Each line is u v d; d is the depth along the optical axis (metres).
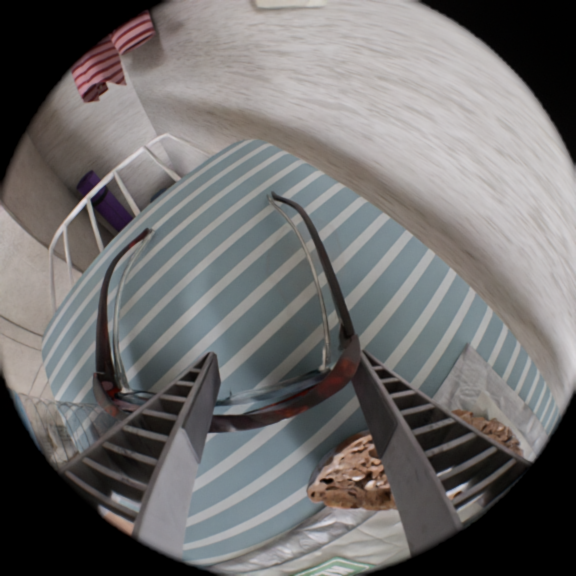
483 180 0.140
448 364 0.123
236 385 0.130
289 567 0.064
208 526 0.086
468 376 0.116
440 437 0.055
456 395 0.113
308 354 0.134
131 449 0.050
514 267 0.159
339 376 0.090
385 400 0.072
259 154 0.205
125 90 0.591
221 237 0.170
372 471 0.090
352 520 0.086
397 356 0.129
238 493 0.100
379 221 0.166
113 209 0.856
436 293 0.142
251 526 0.088
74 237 0.551
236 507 0.095
